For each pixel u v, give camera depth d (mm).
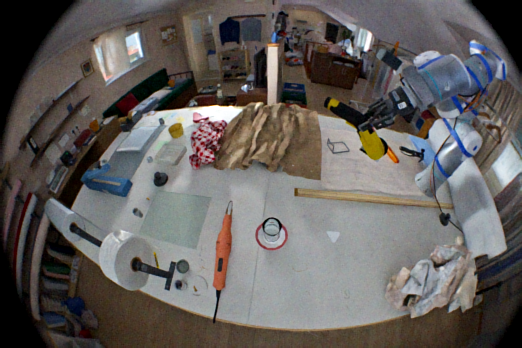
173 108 2402
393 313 359
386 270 450
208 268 460
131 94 1791
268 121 883
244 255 489
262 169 686
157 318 941
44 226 541
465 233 453
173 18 1994
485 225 321
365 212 579
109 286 995
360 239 519
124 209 555
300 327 367
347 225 550
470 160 460
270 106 933
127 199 584
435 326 766
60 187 767
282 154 662
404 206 593
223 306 397
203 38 3253
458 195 541
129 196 594
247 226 545
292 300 414
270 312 394
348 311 386
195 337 903
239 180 652
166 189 620
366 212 579
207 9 2068
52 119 615
